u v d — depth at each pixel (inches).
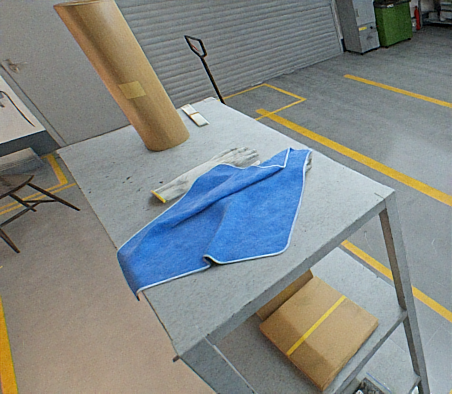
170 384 71.04
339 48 260.07
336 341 35.79
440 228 104.53
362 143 149.39
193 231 27.11
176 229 27.39
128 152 38.28
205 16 185.71
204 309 21.37
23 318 85.58
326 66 240.68
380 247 99.34
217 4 188.44
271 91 205.93
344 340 35.84
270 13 212.58
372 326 37.07
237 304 21.56
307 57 241.29
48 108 151.49
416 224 106.45
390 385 48.94
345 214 28.04
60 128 156.41
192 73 188.53
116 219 28.89
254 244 25.64
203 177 31.86
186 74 186.50
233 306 21.45
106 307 87.06
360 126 162.75
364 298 41.14
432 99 184.83
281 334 36.71
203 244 25.89
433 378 69.59
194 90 191.83
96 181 33.78
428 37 293.04
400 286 37.06
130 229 27.78
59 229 112.43
